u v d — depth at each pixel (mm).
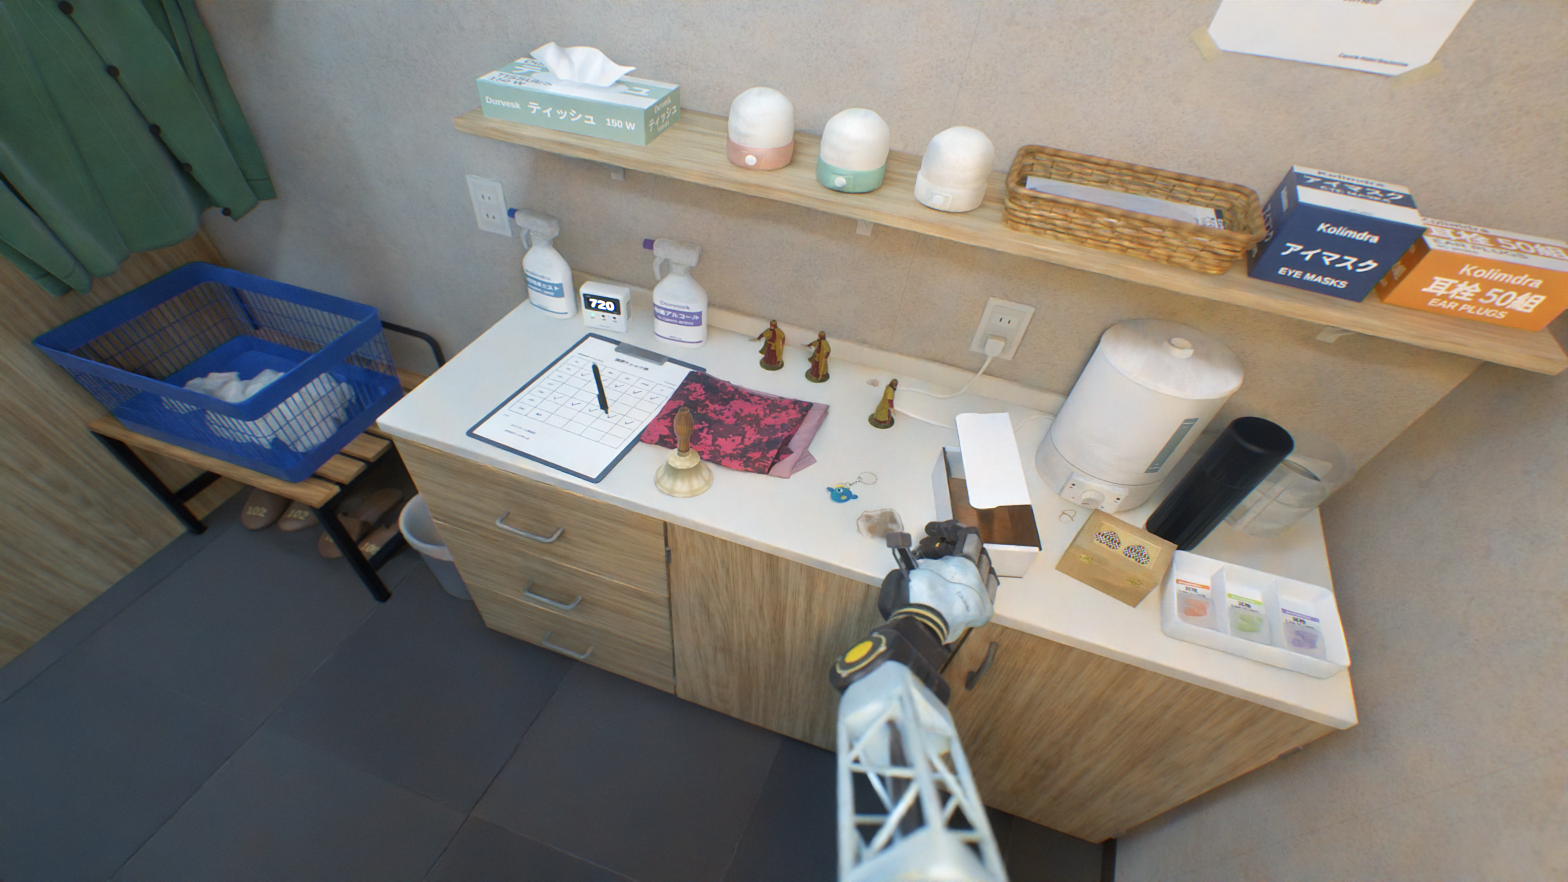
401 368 1770
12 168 1039
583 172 1207
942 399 1248
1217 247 793
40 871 1331
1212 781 1100
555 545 1236
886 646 655
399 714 1588
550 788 1503
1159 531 1020
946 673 1119
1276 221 801
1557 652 709
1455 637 834
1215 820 1155
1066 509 1086
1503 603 790
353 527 1884
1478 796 733
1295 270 800
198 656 1647
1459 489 916
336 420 1568
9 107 1033
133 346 1604
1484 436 909
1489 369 945
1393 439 1083
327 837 1406
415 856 1394
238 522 1919
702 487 1052
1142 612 962
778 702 1427
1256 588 997
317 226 1528
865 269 1169
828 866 1437
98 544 1689
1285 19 767
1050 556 1019
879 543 1013
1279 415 1117
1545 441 817
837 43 931
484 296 1519
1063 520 1070
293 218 1535
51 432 1516
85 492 1621
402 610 1771
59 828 1383
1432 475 973
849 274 1186
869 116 847
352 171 1377
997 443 954
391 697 1614
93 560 1692
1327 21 758
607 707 1637
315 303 1566
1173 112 865
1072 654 968
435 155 1282
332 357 1440
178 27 1180
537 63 1008
